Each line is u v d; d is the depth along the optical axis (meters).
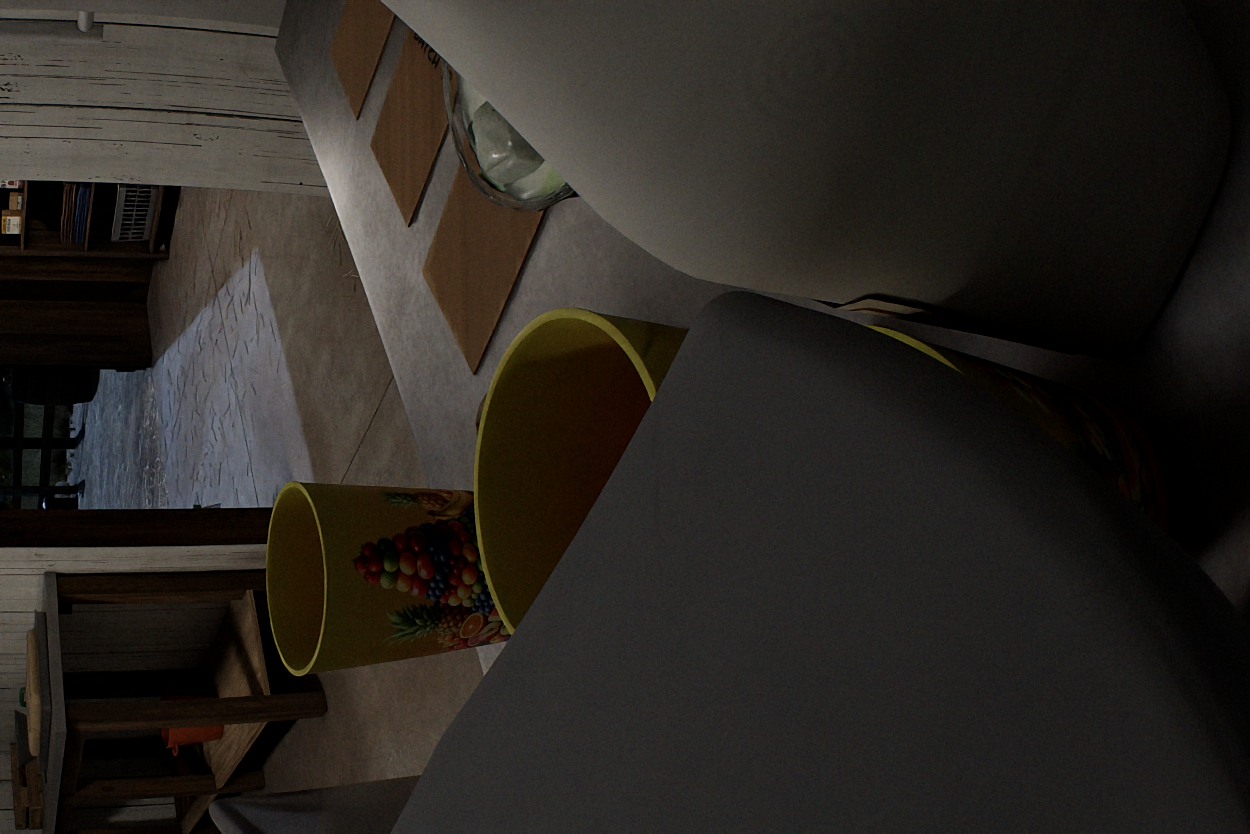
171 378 5.573
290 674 3.264
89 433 10.522
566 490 0.236
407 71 0.552
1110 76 0.065
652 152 0.083
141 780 3.461
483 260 0.470
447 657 2.093
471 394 0.489
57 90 1.646
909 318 0.104
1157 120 0.070
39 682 2.784
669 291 0.324
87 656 3.577
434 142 0.521
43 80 1.624
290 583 0.419
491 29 0.082
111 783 3.431
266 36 1.612
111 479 8.478
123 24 1.556
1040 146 0.074
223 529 3.053
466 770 0.067
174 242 5.523
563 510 0.235
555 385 0.225
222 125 1.758
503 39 0.082
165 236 5.826
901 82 0.067
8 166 1.766
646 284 0.339
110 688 3.690
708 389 0.051
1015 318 0.102
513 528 0.231
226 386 4.242
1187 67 0.062
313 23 0.731
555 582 0.077
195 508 3.089
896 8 0.061
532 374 0.222
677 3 0.071
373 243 0.622
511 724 0.061
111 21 1.543
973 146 0.074
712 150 0.079
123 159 1.794
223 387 4.298
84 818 4.264
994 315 0.101
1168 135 0.072
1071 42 0.062
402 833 0.078
